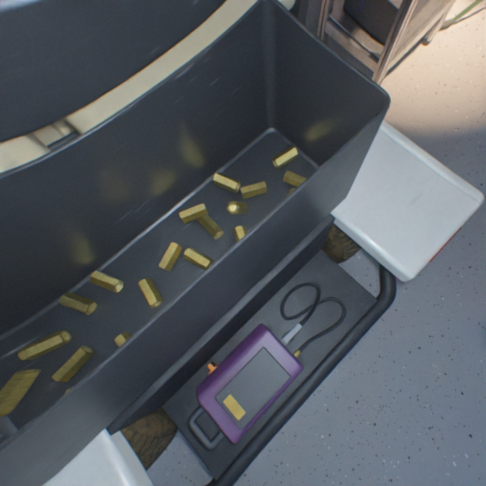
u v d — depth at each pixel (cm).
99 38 29.2
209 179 51.4
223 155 50.0
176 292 45.8
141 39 31.2
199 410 61.9
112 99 35.7
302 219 38.2
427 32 147.2
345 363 108.6
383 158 67.0
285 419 75.2
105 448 51.3
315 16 157.8
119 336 42.1
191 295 27.5
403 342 110.5
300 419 103.4
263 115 50.4
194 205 50.2
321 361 76.2
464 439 101.9
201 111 39.5
